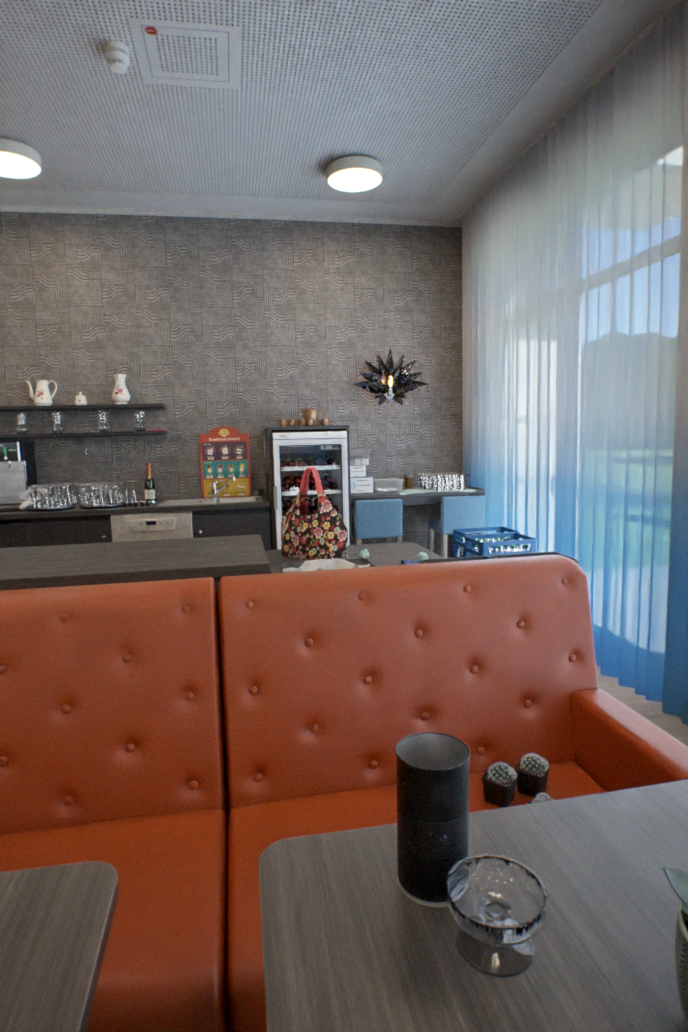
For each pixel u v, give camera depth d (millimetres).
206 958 1055
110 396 4906
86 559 2598
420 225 5199
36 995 663
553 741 1685
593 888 805
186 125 3531
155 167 4060
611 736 1521
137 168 4065
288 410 5185
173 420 5020
